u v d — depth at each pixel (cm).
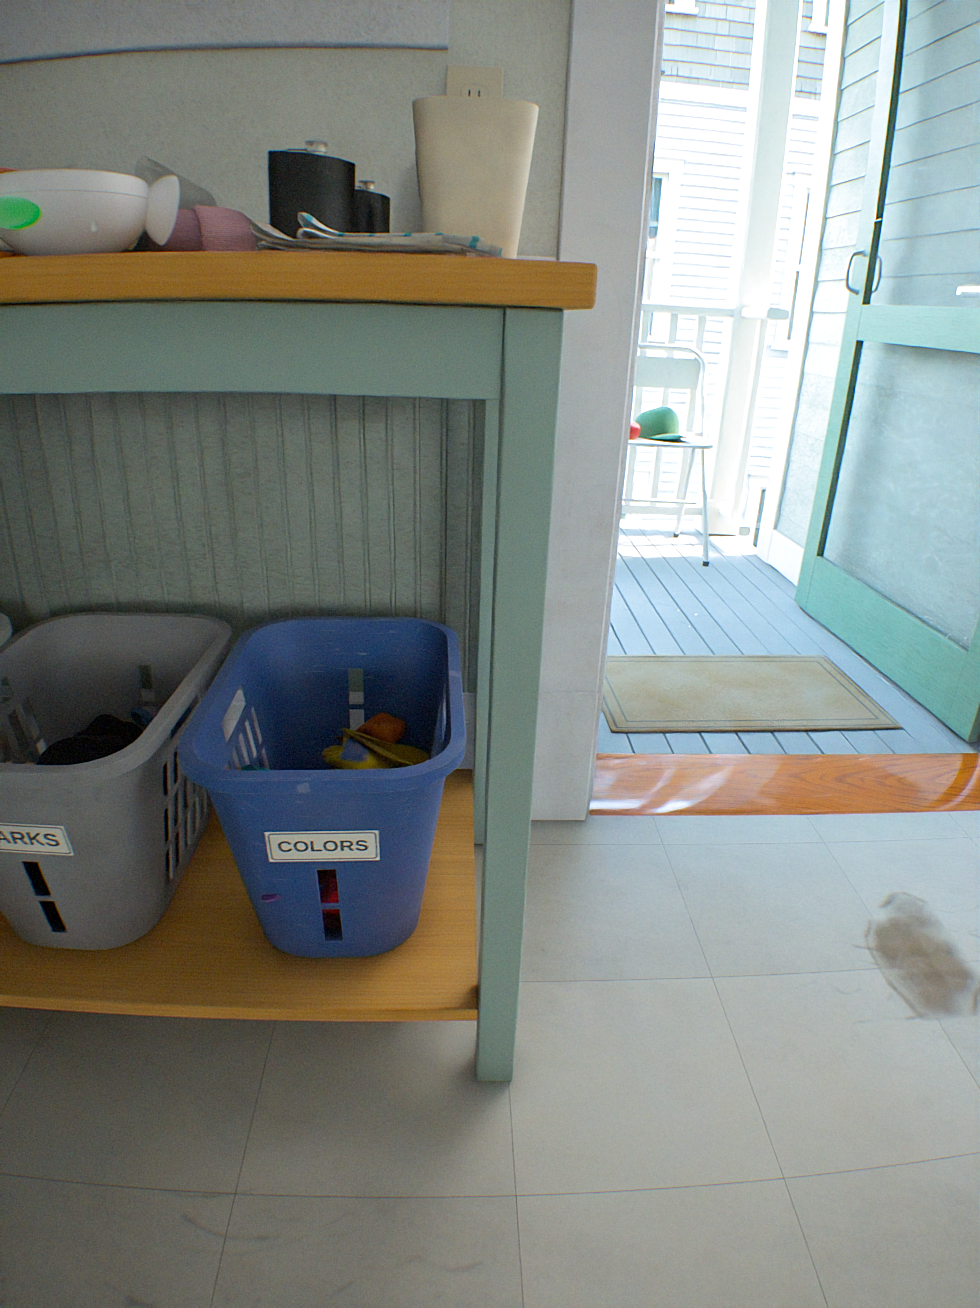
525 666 68.3
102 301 55.0
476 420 113.0
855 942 114.4
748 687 194.8
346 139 97.2
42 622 107.8
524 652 67.7
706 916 119.2
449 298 53.9
